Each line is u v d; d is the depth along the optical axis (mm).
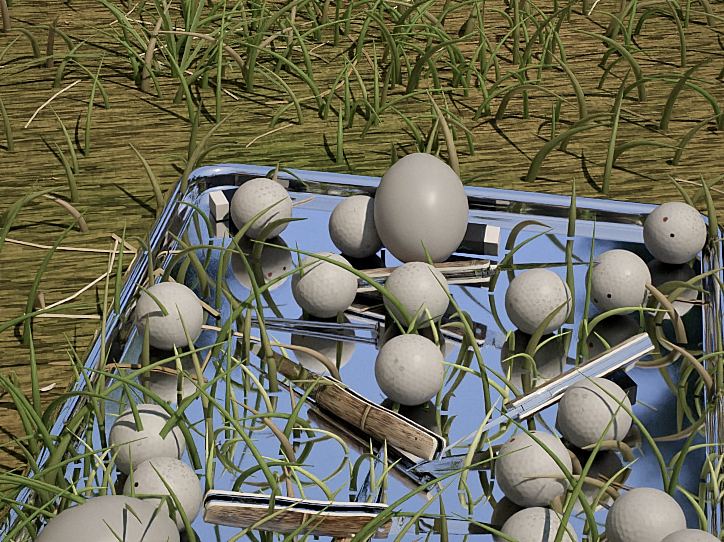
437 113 1321
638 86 1448
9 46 1416
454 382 1099
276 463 968
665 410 1080
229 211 1261
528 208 1279
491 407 1077
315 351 1078
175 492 942
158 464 950
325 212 1279
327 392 1061
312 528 846
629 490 954
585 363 1058
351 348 1128
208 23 1561
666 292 1155
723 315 1146
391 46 1445
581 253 1240
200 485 960
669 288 1150
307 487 1005
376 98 1399
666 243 1206
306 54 1460
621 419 1019
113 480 1005
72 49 1441
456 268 1161
